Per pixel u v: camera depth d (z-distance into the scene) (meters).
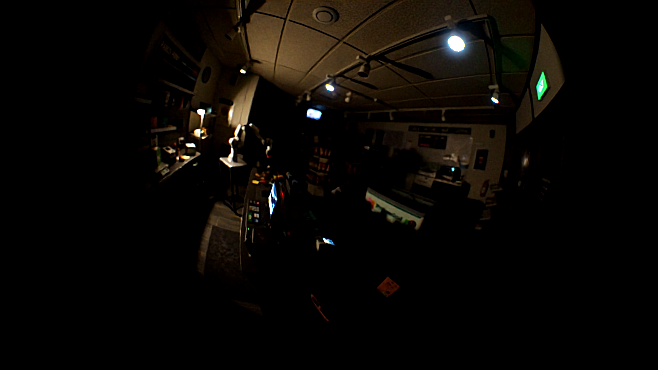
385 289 0.232
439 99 2.102
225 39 1.067
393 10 0.719
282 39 1.278
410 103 2.782
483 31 0.475
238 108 2.348
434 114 3.121
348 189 2.366
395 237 1.525
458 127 3.355
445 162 3.438
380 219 1.910
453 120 3.180
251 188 1.112
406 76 1.692
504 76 0.714
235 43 1.225
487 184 1.949
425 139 4.305
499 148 1.978
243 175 2.273
